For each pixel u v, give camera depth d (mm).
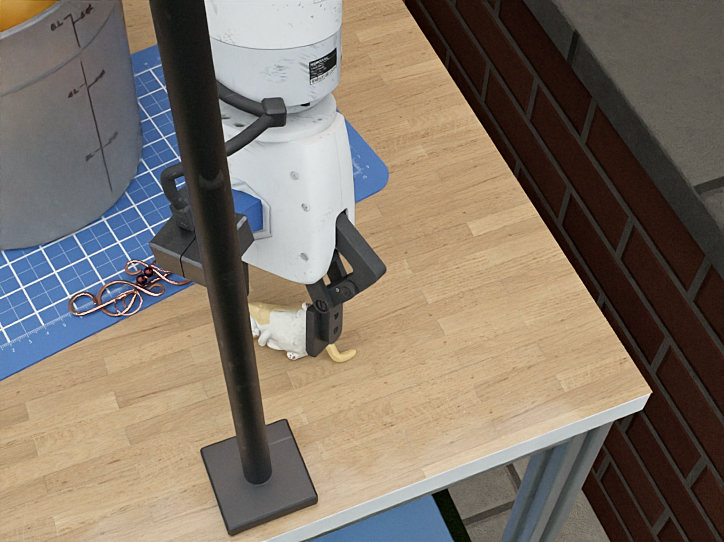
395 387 696
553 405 690
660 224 1035
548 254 762
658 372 1134
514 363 708
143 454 665
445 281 747
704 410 1063
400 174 805
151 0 327
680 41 1032
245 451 602
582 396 694
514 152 1333
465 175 805
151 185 792
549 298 739
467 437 675
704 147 950
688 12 1057
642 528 1303
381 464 663
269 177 587
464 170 808
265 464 623
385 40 892
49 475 656
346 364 706
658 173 971
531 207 788
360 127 833
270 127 548
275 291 740
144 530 636
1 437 671
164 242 570
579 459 798
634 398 694
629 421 1244
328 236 604
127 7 912
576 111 1134
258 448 600
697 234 938
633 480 1285
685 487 1155
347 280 629
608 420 707
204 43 344
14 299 730
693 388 1071
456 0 1366
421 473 660
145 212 776
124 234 764
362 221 777
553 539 940
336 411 685
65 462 661
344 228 612
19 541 631
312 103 573
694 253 990
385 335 719
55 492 649
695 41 1032
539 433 678
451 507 1453
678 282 1035
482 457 669
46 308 726
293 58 538
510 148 1341
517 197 793
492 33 1287
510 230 774
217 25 534
